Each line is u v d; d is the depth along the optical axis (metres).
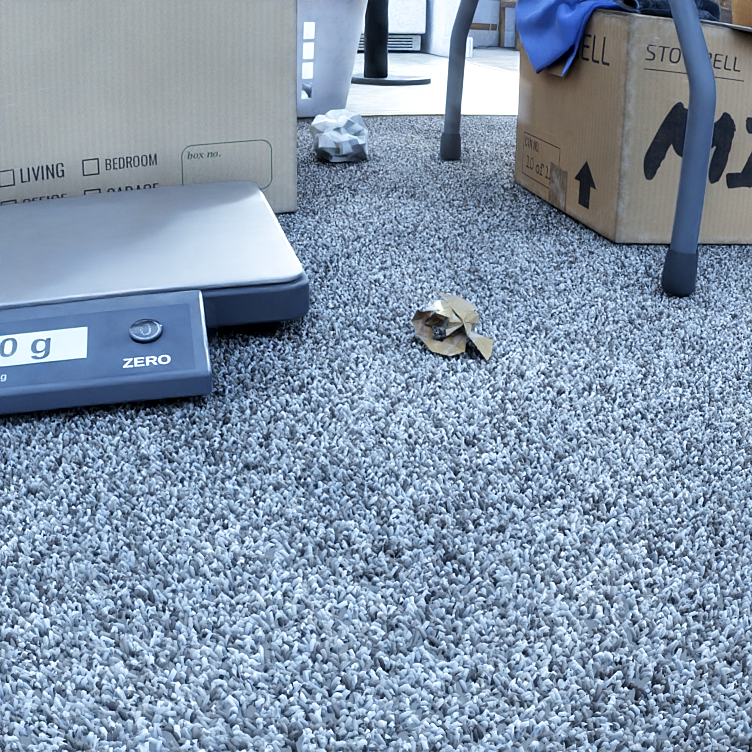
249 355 0.615
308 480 0.470
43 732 0.301
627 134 0.831
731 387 0.584
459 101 1.225
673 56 0.800
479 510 0.444
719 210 0.891
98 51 0.820
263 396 0.567
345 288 0.742
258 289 0.613
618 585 0.394
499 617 0.374
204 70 0.865
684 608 0.372
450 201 1.033
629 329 0.678
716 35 0.798
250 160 0.925
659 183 0.863
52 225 0.758
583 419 0.540
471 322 0.628
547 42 0.927
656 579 0.393
